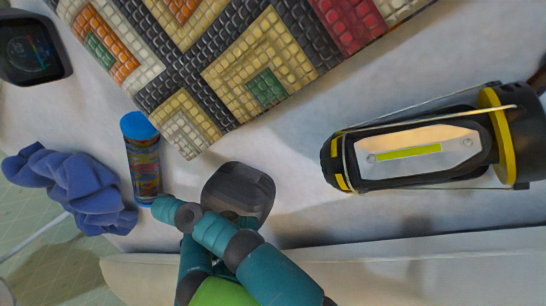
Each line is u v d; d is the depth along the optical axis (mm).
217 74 247
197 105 267
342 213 334
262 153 324
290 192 348
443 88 199
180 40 242
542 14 154
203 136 277
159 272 566
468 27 171
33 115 523
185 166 411
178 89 261
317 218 359
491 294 190
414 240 268
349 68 218
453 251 226
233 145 336
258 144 318
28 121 551
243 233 120
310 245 405
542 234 198
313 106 255
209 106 267
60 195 558
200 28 227
